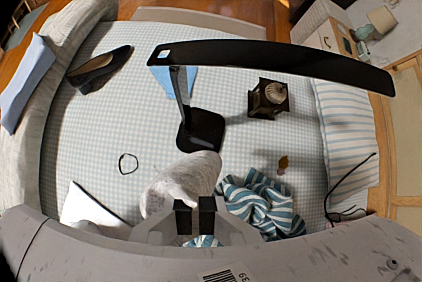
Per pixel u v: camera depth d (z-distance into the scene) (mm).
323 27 1021
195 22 1099
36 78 151
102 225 311
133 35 434
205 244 309
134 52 433
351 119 602
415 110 592
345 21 1021
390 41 826
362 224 65
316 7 1155
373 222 66
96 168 346
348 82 136
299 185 600
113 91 395
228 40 157
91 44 357
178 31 509
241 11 1311
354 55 920
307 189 612
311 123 670
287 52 148
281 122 611
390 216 669
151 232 52
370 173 639
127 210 368
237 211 350
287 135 612
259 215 403
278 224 474
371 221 67
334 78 138
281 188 506
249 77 589
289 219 477
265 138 575
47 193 234
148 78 446
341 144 583
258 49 150
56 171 270
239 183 512
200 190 106
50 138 268
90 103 356
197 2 1144
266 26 1389
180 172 114
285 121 619
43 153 245
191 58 153
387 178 724
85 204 299
